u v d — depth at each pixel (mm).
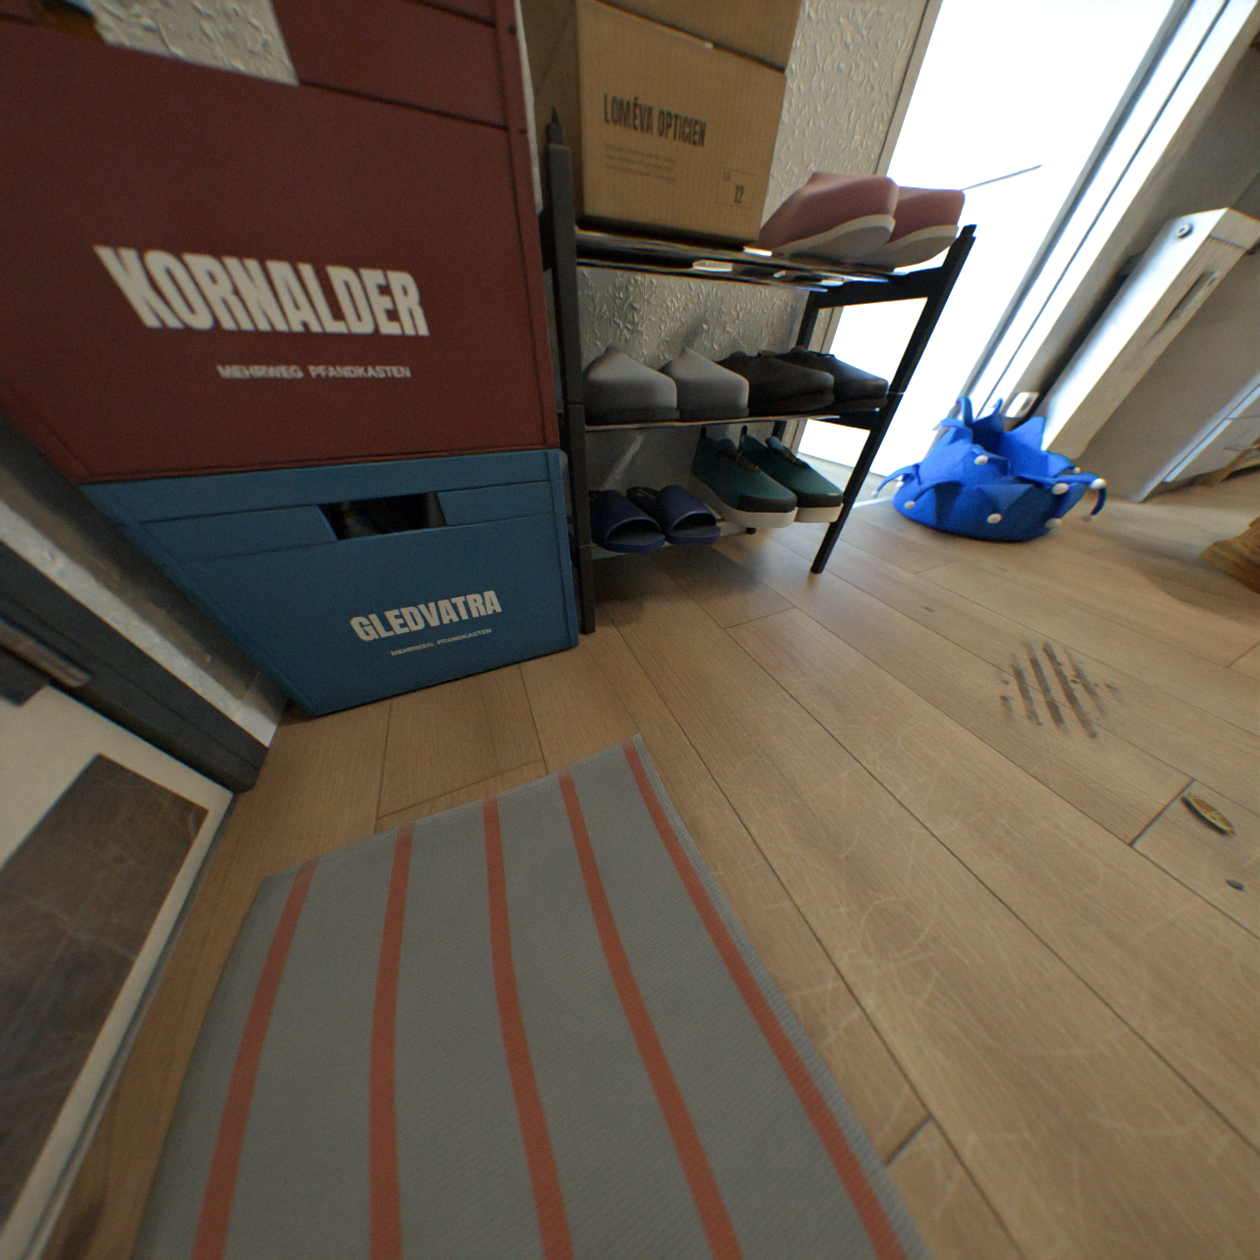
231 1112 229
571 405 398
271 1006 267
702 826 380
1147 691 546
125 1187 212
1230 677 573
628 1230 201
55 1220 204
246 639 379
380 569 392
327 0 196
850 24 491
